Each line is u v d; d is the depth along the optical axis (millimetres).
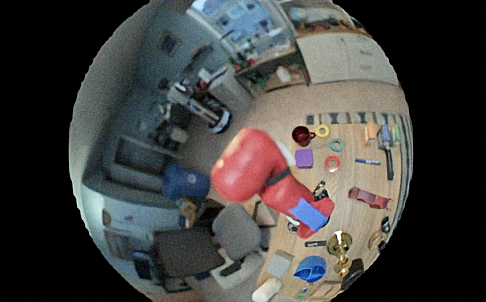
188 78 2306
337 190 379
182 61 1810
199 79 2307
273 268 351
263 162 133
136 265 904
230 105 2107
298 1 465
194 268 580
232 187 125
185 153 3224
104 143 1859
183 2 567
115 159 3045
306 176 488
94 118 903
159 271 1035
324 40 672
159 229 1715
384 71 394
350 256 210
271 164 138
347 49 599
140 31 759
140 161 3926
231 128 2192
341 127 438
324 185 423
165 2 435
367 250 156
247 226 872
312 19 657
